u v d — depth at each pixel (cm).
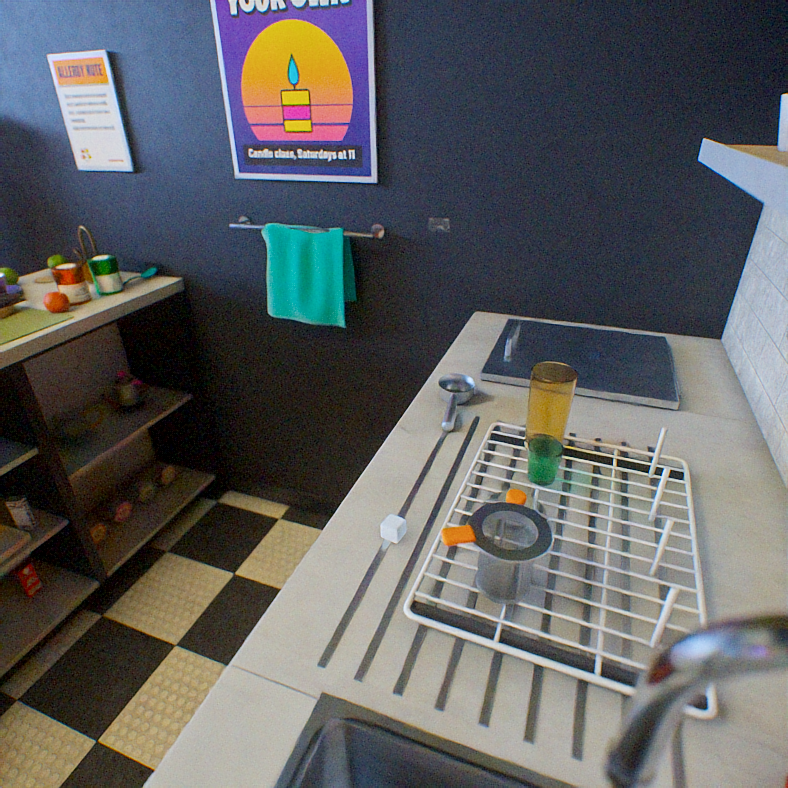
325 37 124.1
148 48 142.6
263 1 125.2
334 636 55.6
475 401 100.1
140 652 154.6
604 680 48.6
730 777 43.3
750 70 100.6
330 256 144.4
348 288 151.3
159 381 199.9
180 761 44.9
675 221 117.4
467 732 46.9
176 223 167.0
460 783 45.6
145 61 144.7
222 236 163.1
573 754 45.0
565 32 108.4
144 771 126.2
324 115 132.9
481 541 53.5
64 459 159.8
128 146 158.8
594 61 108.9
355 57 123.9
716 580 61.6
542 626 56.4
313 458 194.9
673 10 100.6
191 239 167.9
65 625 162.7
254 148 143.9
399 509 73.4
